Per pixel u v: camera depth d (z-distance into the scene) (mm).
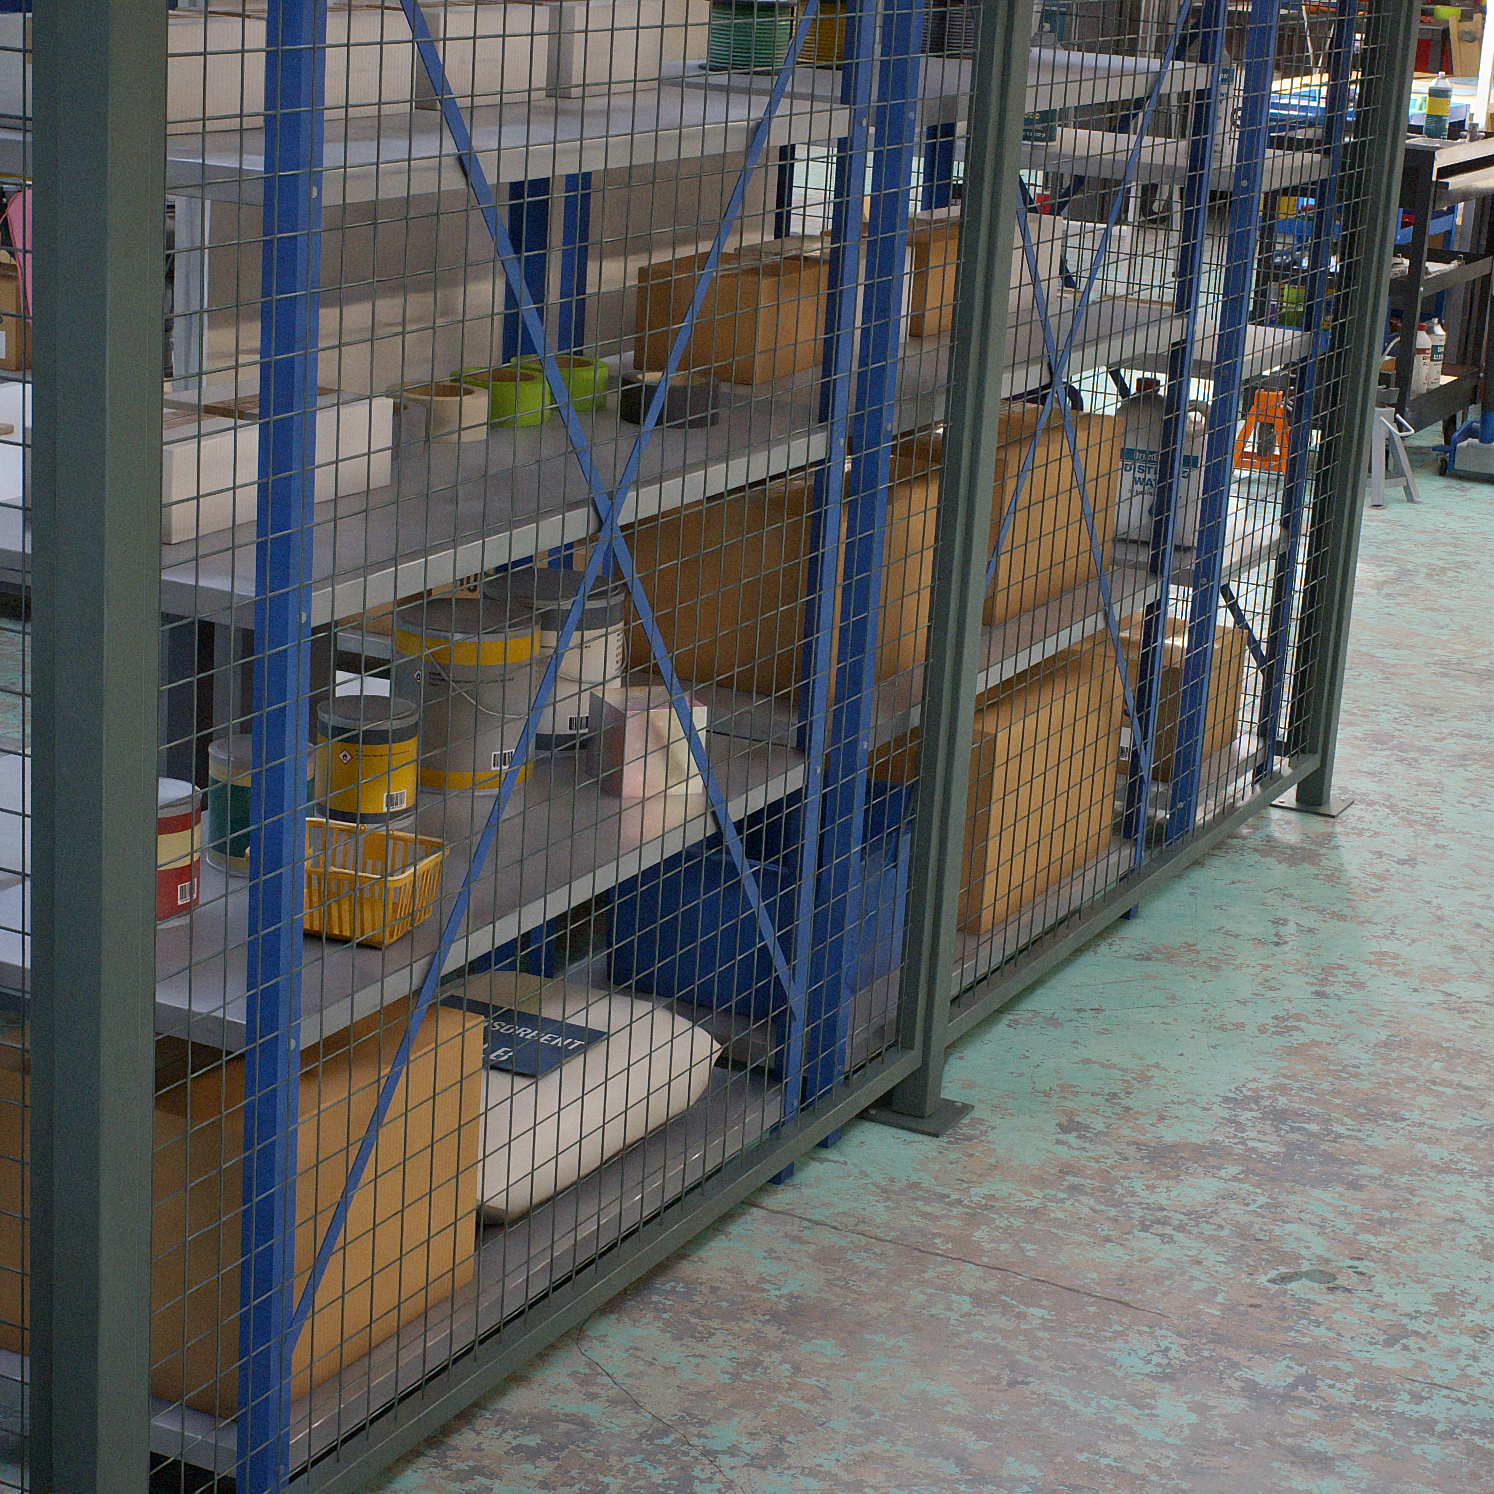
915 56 3736
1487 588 7668
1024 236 4127
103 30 2390
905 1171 4144
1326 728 5777
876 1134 4255
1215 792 5540
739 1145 3954
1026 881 4569
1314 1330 3772
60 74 2416
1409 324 8639
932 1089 4303
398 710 3580
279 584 2857
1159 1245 3974
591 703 3785
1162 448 5003
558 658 3309
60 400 2481
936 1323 3729
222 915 3264
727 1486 3337
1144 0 14306
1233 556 5441
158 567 2573
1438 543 8136
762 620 4182
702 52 4602
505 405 3711
